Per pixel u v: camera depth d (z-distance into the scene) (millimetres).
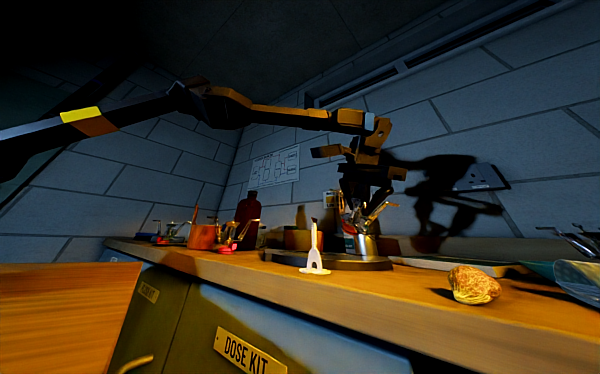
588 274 143
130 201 968
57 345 101
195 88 279
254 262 280
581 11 558
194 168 1284
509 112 540
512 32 655
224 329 216
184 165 1242
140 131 1133
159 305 323
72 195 832
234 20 1085
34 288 193
